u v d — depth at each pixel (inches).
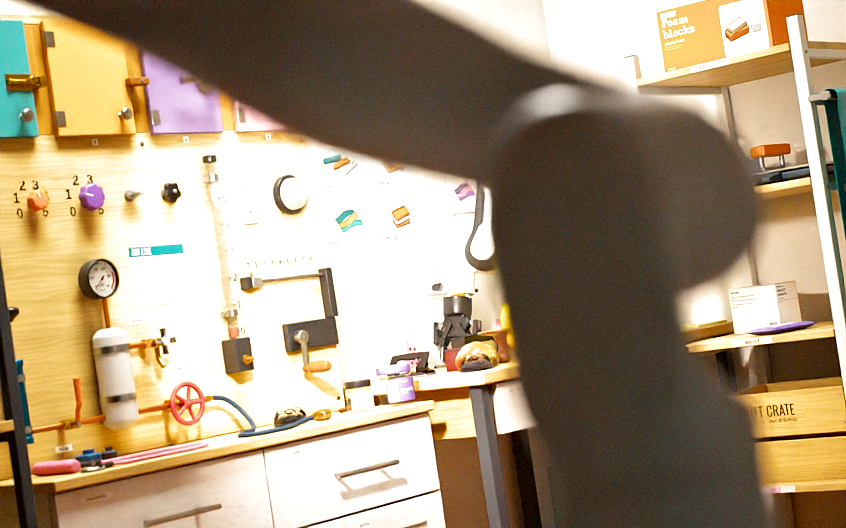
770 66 168.89
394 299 172.47
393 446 147.93
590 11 193.87
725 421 26.43
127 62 143.65
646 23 189.07
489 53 30.82
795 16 157.26
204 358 145.65
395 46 30.87
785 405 163.28
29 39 136.40
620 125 26.22
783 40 164.05
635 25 190.04
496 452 151.53
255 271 151.43
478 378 150.07
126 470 125.44
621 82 29.75
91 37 140.33
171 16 33.32
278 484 137.28
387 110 31.02
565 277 26.60
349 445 143.91
